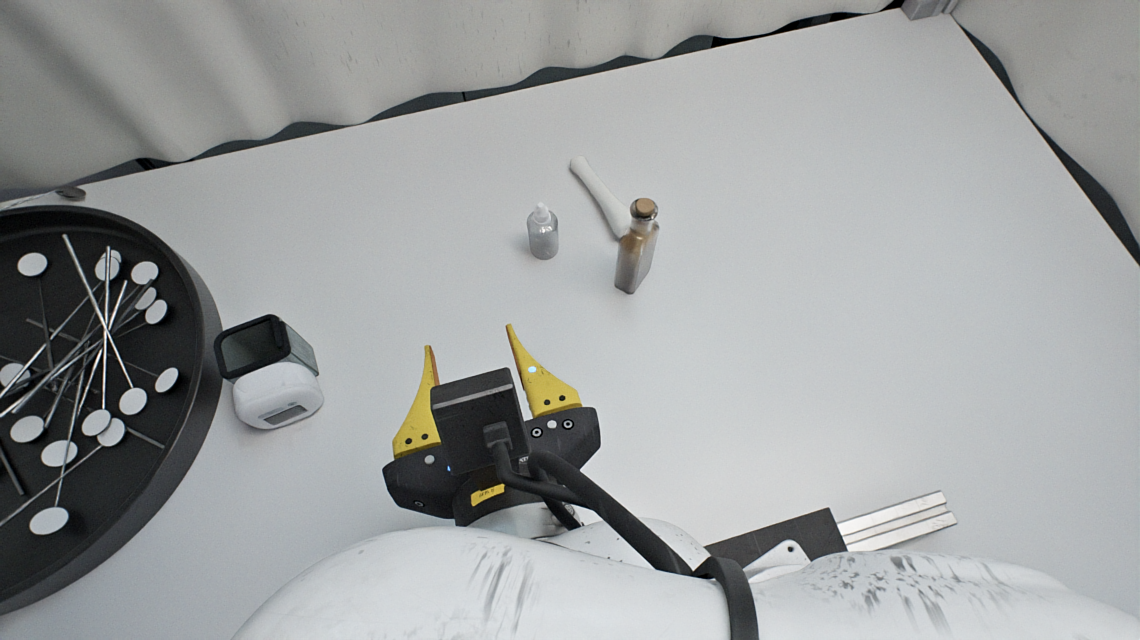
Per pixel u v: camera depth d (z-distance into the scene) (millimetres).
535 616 85
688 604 87
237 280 650
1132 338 626
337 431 585
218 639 514
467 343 622
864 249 667
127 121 651
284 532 548
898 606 87
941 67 774
